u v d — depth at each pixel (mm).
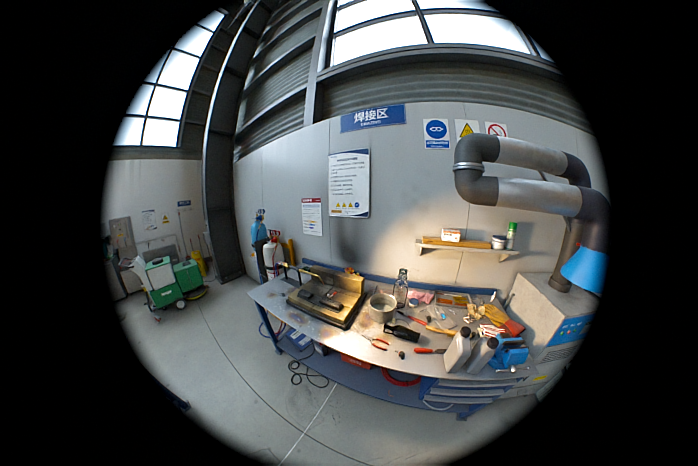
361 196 1181
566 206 231
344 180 1218
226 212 2313
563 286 320
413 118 895
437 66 822
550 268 558
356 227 1260
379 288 1121
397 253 1149
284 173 1521
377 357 526
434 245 869
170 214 1813
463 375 339
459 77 762
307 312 807
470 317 665
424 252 1055
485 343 332
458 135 787
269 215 1768
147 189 1200
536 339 315
